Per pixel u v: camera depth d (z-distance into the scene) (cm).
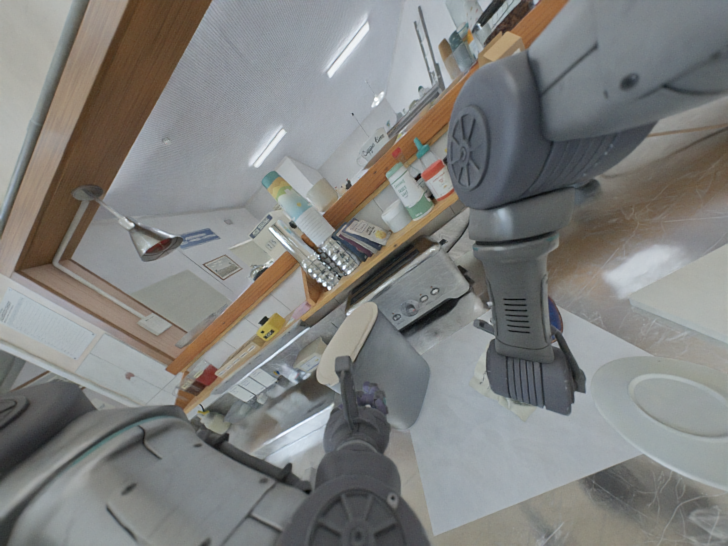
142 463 9.6
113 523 7.6
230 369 83.5
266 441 64.7
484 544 24.7
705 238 31.5
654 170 46.4
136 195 314.3
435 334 55.7
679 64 5.1
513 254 14.4
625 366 26.8
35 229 75.1
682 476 19.7
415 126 59.6
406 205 57.0
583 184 58.2
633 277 34.2
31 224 73.1
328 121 619.5
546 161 10.1
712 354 23.5
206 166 378.1
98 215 292.8
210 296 203.7
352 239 62.9
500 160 10.3
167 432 11.5
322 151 800.7
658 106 6.1
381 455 11.1
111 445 9.7
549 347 16.2
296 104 432.9
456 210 72.7
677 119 52.7
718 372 22.2
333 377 33.6
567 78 7.4
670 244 34.0
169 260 349.6
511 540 23.7
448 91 61.6
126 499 8.1
